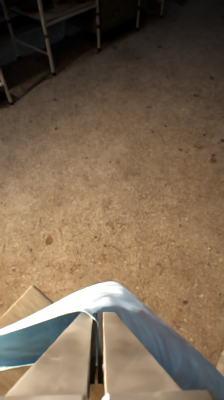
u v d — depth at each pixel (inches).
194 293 42.18
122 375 2.69
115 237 48.05
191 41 101.11
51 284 42.50
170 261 45.46
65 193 53.93
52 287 42.21
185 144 64.07
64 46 95.43
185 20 114.60
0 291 41.56
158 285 42.85
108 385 2.52
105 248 46.66
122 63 88.48
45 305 13.13
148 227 49.52
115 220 50.28
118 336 3.64
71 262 44.90
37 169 57.79
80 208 51.76
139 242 47.56
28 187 54.64
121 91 77.77
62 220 49.84
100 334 3.92
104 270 44.19
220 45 99.71
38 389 2.43
